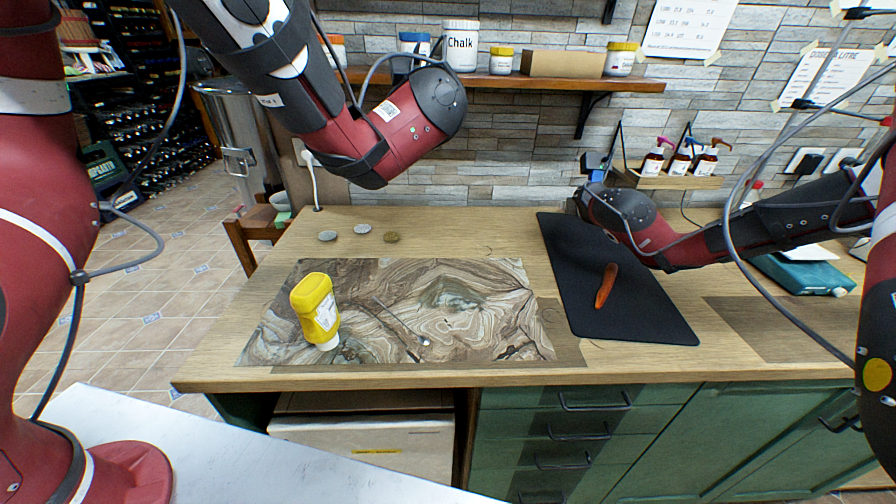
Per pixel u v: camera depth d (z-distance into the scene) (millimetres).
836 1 788
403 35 676
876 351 197
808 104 755
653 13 786
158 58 3034
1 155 277
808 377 591
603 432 709
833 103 329
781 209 476
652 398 631
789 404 691
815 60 864
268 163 1258
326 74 298
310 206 1030
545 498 947
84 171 341
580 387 595
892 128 283
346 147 347
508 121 927
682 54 841
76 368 1501
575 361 569
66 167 318
